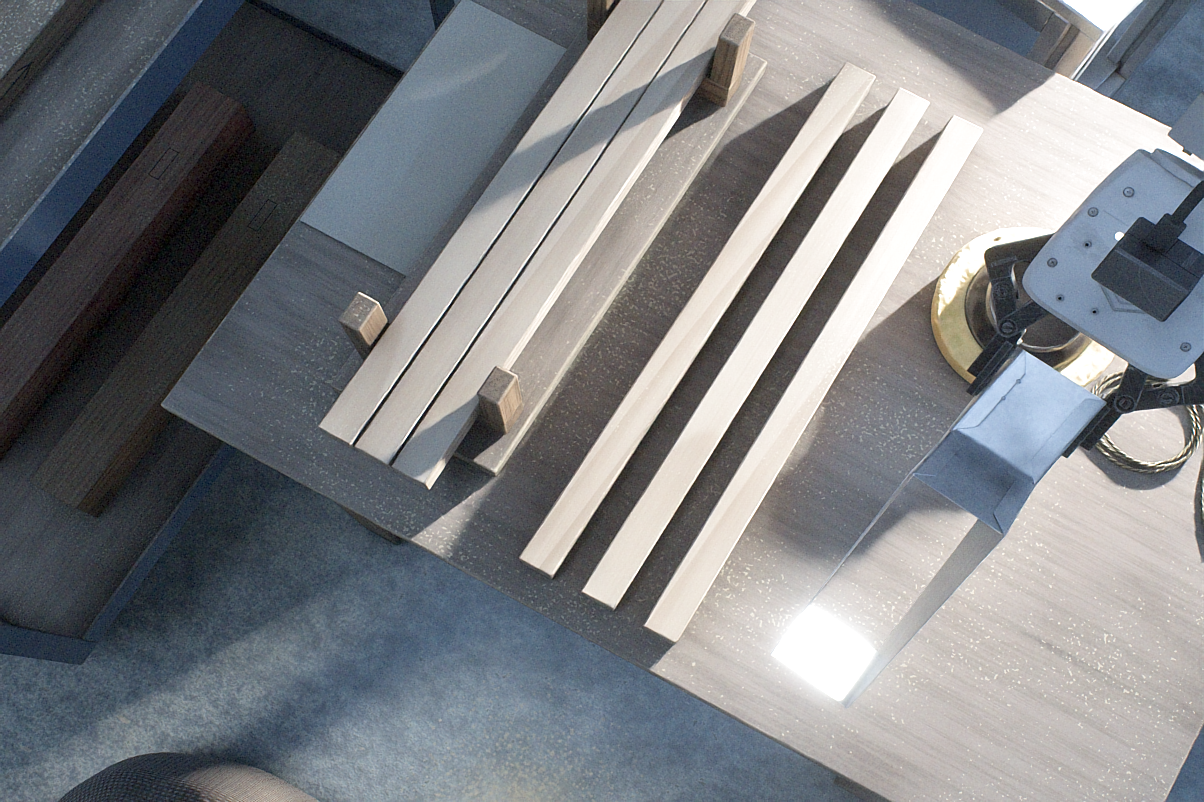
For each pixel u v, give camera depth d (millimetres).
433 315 914
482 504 960
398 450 894
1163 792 928
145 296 1605
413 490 961
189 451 1560
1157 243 678
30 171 981
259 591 1670
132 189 1565
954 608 953
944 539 964
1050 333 1003
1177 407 993
